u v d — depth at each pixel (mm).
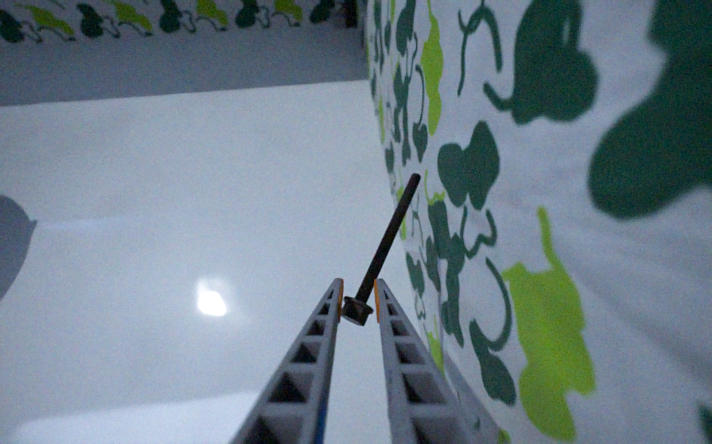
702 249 58
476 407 186
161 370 314
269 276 370
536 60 100
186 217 420
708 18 54
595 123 80
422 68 228
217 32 707
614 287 79
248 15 686
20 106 561
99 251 392
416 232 302
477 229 159
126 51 665
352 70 614
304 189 445
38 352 325
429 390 85
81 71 623
